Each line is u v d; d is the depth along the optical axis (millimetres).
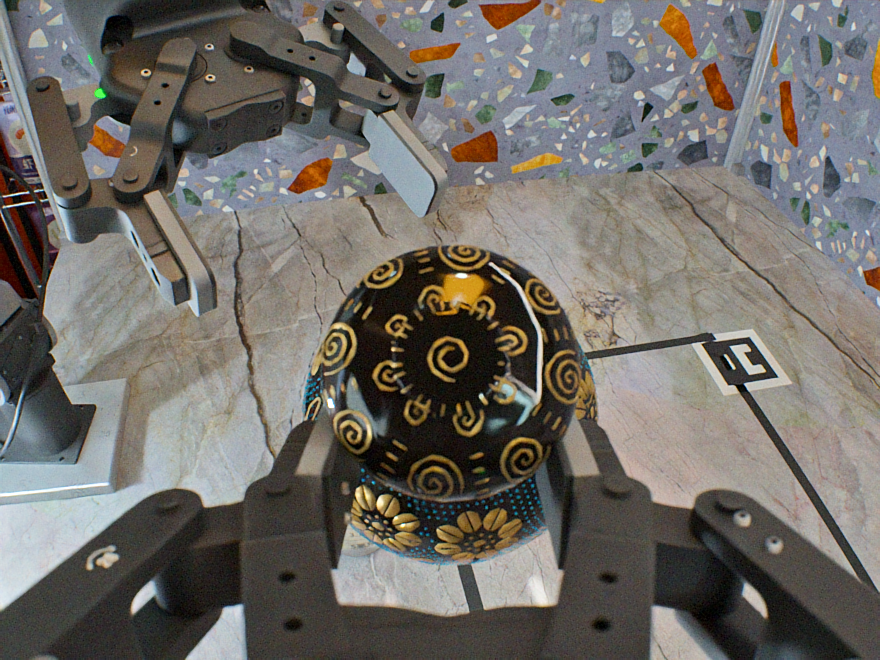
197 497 108
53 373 583
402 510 174
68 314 795
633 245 924
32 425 570
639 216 983
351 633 79
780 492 610
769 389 716
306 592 79
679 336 781
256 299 822
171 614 105
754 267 892
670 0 891
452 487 124
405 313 129
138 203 195
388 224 953
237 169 935
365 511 179
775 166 1005
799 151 942
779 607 84
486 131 981
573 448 127
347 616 84
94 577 86
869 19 753
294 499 108
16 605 78
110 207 192
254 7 254
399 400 124
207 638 498
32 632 74
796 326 798
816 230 933
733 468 634
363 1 813
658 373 734
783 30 924
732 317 809
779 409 693
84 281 846
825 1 824
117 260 882
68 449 610
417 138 241
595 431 142
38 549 547
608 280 862
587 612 75
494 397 123
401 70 251
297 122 255
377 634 79
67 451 608
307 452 126
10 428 579
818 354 759
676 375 732
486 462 123
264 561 84
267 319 794
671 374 733
